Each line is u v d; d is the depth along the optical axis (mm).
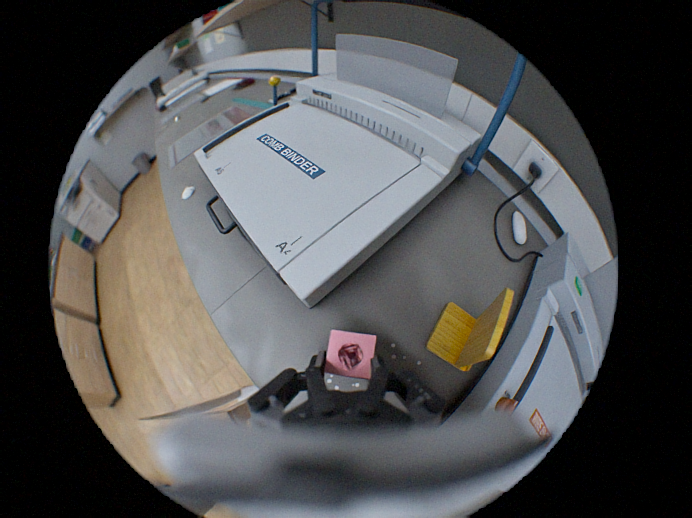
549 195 211
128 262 1345
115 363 956
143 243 1409
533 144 177
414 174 254
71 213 722
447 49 172
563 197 179
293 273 207
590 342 96
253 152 285
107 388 672
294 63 446
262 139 298
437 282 275
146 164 1766
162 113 763
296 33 330
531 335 165
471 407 165
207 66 798
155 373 982
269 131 308
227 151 295
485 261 283
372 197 241
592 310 114
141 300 1199
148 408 849
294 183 252
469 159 259
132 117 1106
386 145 279
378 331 255
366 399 108
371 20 193
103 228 1388
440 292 269
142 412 818
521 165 232
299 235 223
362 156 268
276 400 116
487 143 209
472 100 225
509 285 265
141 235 1450
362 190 243
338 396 123
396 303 267
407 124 246
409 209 236
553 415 100
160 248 1369
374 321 260
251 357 246
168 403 901
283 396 132
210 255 303
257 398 111
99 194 1112
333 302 271
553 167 164
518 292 259
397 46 170
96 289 1222
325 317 264
